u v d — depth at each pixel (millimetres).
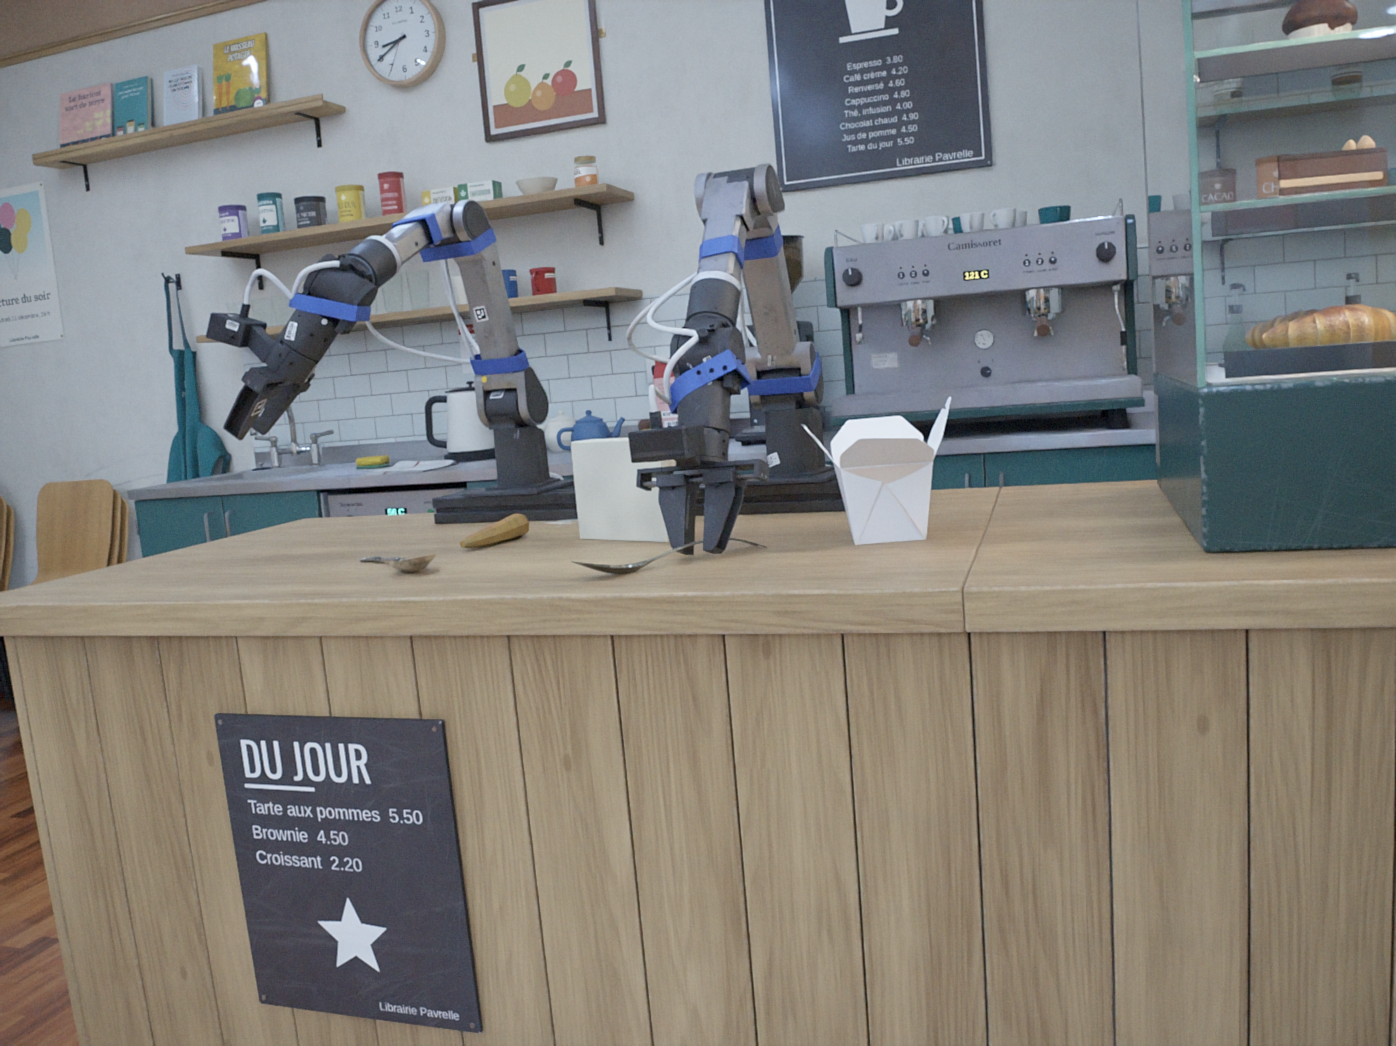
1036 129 3073
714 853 1102
